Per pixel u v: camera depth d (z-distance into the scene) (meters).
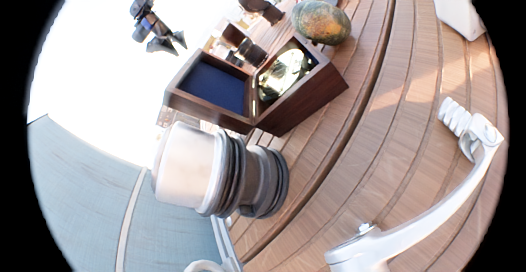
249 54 0.214
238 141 0.131
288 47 0.175
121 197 0.237
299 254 0.089
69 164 0.123
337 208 0.086
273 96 0.145
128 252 0.129
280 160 0.147
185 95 0.110
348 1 0.148
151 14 0.240
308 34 0.122
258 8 0.321
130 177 0.321
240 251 0.143
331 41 0.121
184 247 0.251
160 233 0.242
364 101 0.106
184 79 0.137
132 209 0.238
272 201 0.123
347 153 0.098
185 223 0.329
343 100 0.116
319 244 0.082
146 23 0.246
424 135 0.054
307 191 0.116
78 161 0.164
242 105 0.180
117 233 0.145
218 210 0.098
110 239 0.116
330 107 0.126
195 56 0.148
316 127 0.134
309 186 0.116
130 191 0.280
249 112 0.156
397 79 0.077
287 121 0.147
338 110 0.118
